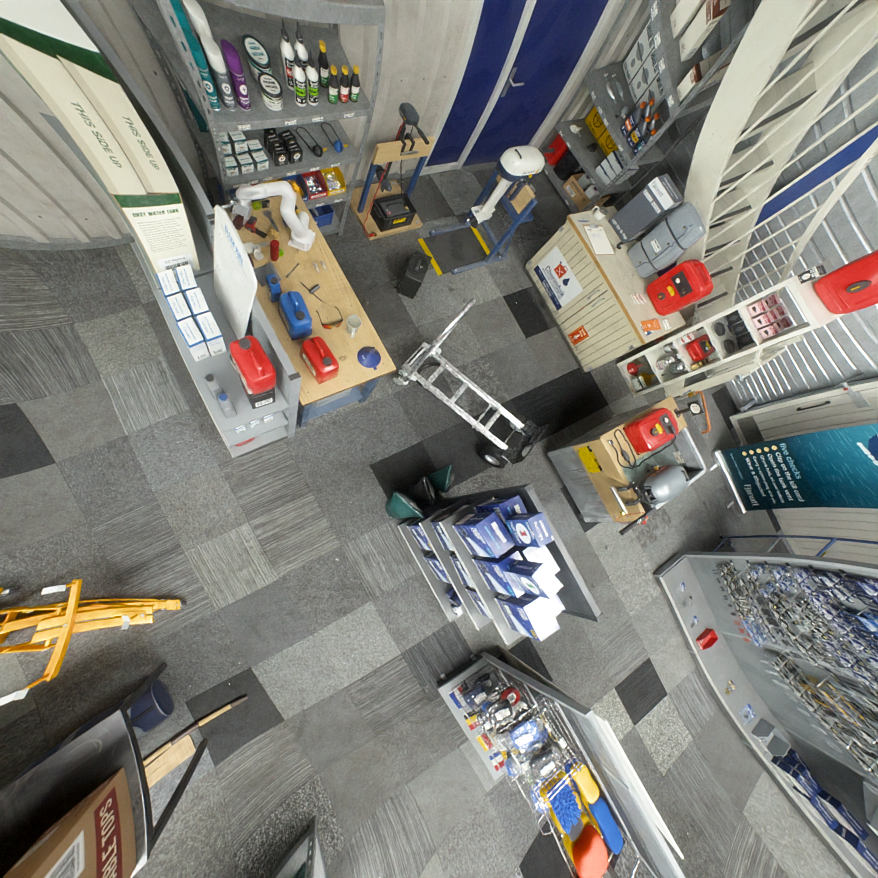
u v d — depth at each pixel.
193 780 2.852
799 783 4.051
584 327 4.191
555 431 4.294
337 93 2.497
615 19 3.792
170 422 3.238
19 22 1.878
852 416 4.027
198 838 2.840
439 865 3.226
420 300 4.103
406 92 3.249
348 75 2.626
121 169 1.855
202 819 2.850
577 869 2.483
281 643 3.186
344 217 3.751
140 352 3.253
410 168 4.262
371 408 3.752
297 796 3.004
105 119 1.872
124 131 1.887
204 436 3.299
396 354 3.922
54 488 2.903
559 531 4.094
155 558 3.027
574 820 2.515
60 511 2.888
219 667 3.014
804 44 3.275
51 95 1.846
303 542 3.377
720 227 4.065
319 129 2.989
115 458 3.063
